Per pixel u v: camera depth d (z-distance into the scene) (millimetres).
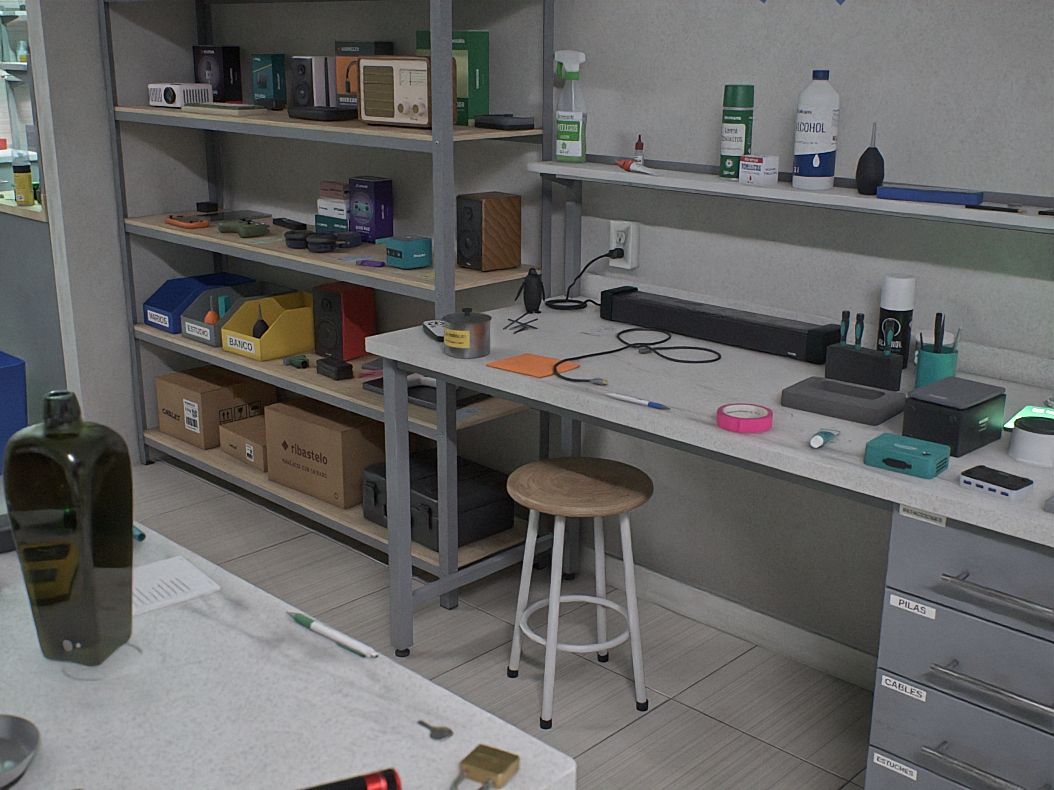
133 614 1265
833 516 2762
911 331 2533
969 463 1912
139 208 4033
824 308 2667
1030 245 2323
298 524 3700
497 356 2528
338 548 3528
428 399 3193
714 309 2694
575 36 3001
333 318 3599
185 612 1273
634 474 2654
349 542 3570
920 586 1861
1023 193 2312
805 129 2421
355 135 3028
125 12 3859
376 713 1086
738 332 2596
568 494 2535
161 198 4084
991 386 2015
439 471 3062
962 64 2343
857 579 2752
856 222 2570
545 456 3310
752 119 2568
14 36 6481
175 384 4026
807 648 2875
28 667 1160
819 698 2746
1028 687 1770
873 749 1984
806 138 2423
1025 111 2278
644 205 2959
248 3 3924
